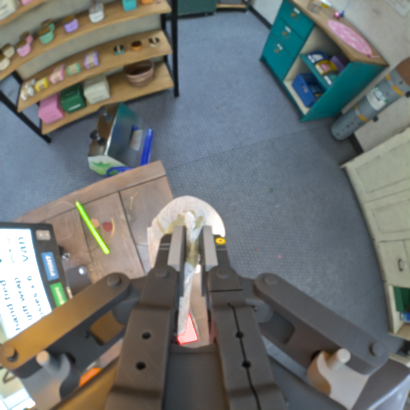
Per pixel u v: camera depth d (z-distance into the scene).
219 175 1.536
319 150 1.713
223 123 1.644
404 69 0.785
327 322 0.054
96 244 0.475
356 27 1.070
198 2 1.754
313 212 1.567
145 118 1.573
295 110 1.784
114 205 0.503
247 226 1.476
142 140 1.350
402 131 0.947
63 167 1.401
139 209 0.509
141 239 0.494
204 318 0.468
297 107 1.768
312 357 0.055
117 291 0.064
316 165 1.670
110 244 0.481
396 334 1.271
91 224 0.478
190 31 1.908
